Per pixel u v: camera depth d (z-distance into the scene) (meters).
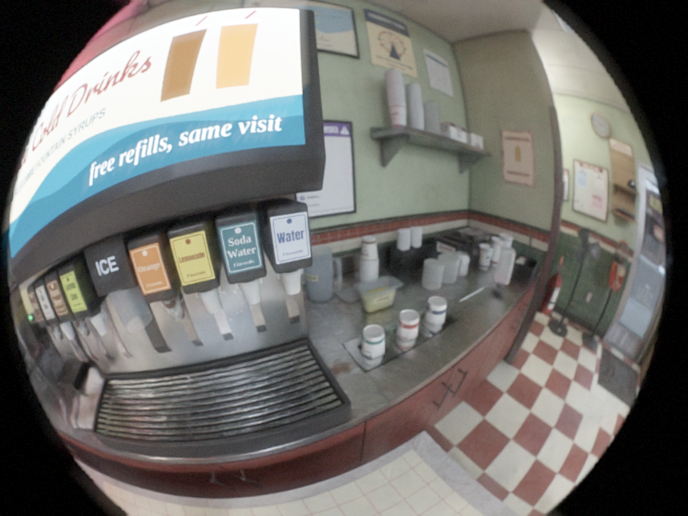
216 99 0.182
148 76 0.118
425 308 0.806
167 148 0.174
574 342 1.113
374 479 0.288
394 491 0.248
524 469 0.393
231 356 0.518
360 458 0.621
